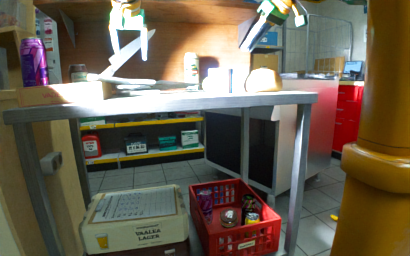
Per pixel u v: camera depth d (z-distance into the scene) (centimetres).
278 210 149.0
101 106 50.6
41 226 53.5
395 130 18.0
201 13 84.4
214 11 82.3
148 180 202.2
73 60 86.3
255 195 100.6
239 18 92.2
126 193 91.3
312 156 161.8
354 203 21.6
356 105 204.4
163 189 94.3
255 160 194.0
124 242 72.6
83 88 52.4
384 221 18.7
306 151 74.8
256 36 59.4
